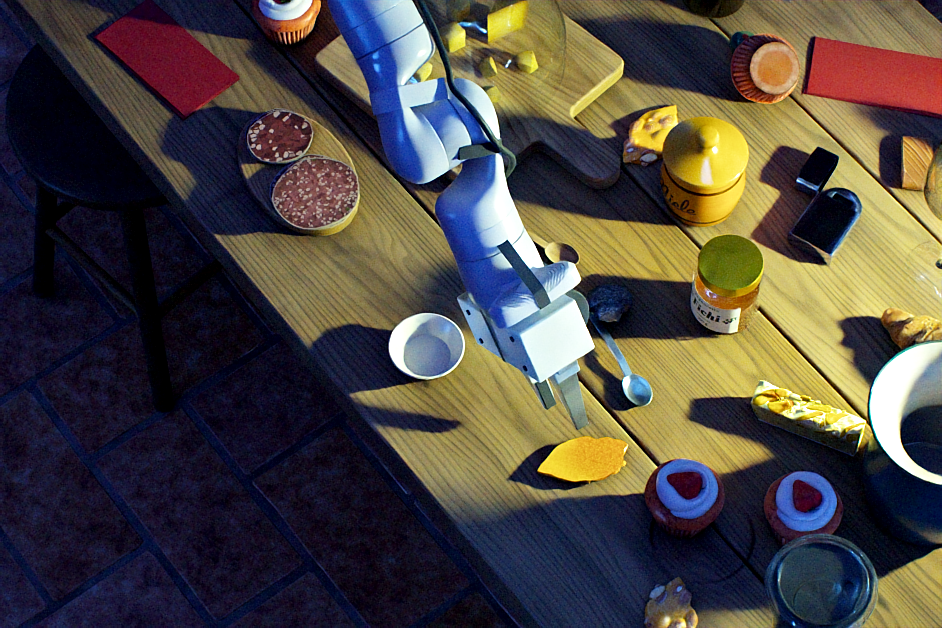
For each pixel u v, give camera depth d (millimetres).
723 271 2273
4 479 3126
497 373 2325
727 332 2327
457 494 2256
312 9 2505
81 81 2527
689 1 2546
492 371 2327
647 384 2309
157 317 3042
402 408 2306
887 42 2535
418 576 3045
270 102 2503
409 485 2298
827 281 2376
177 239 3323
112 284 3074
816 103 2493
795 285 2374
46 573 3053
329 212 2398
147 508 3101
